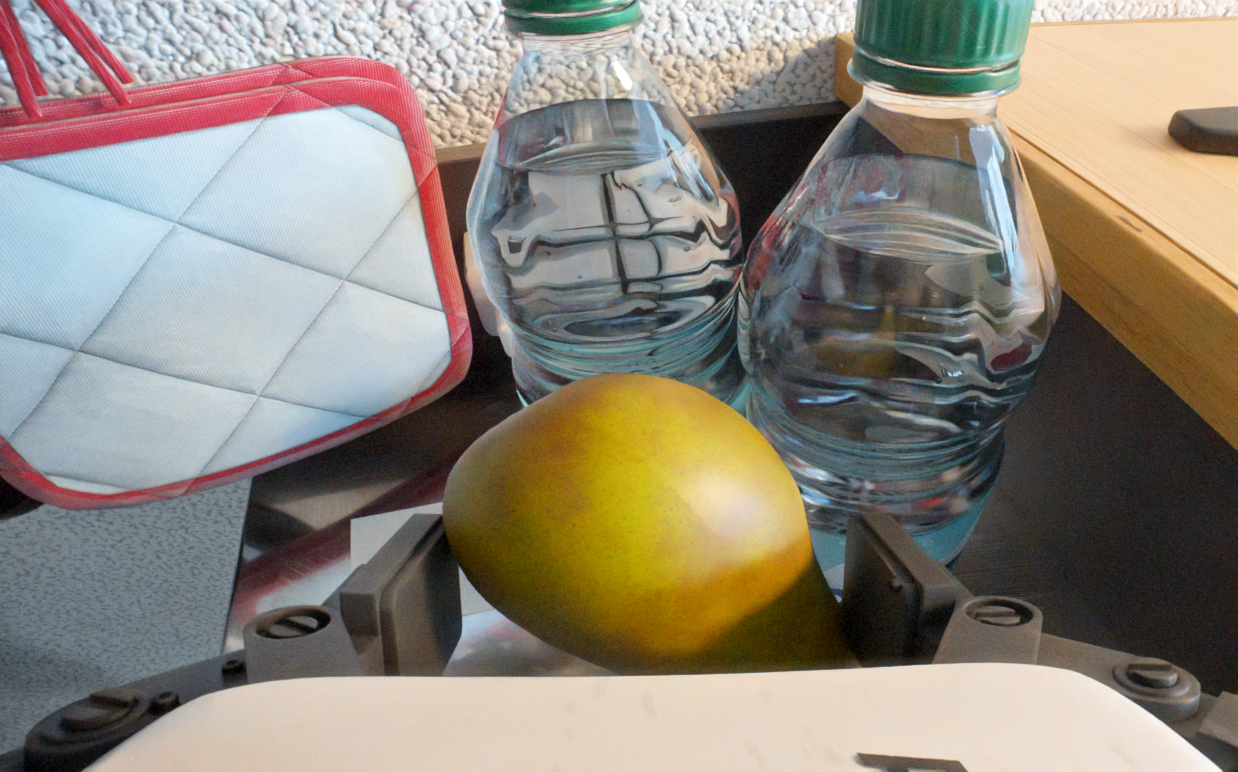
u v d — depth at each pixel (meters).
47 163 0.224
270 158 0.272
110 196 0.242
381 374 0.361
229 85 0.260
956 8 0.128
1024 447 0.358
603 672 0.302
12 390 0.259
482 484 0.119
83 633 0.616
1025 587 0.337
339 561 0.345
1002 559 0.350
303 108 0.271
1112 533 0.302
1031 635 0.096
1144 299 0.235
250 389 0.317
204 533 0.563
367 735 0.059
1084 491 0.316
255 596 0.325
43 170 0.225
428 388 0.387
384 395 0.368
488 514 0.116
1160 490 0.268
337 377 0.344
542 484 0.114
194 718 0.061
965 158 0.319
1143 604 0.289
